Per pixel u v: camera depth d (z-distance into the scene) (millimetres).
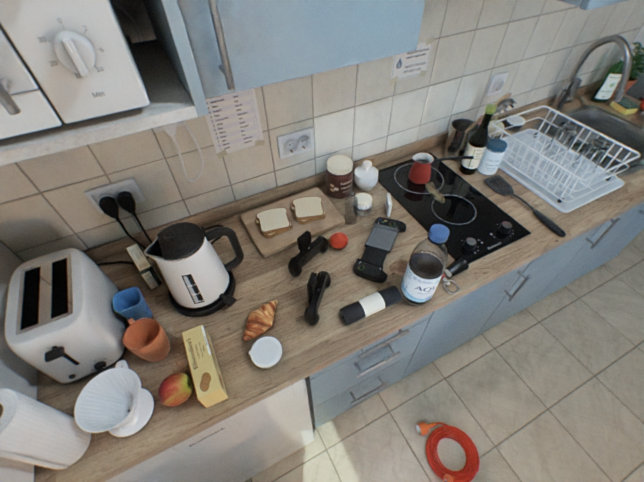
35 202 857
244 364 829
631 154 1539
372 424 1553
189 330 815
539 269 1366
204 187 1056
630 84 1593
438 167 1318
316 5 549
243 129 983
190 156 966
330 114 1089
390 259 1034
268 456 1278
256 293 961
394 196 1212
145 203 1001
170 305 939
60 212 903
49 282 762
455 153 1325
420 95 1211
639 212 1504
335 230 1116
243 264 1029
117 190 923
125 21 693
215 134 954
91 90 439
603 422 1546
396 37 654
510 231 1095
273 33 547
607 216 1142
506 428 1535
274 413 960
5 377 715
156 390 791
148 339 850
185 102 517
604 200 1193
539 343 1795
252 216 1138
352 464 1453
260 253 1049
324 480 1417
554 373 1692
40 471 690
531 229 1108
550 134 1599
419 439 1511
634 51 1556
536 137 1450
